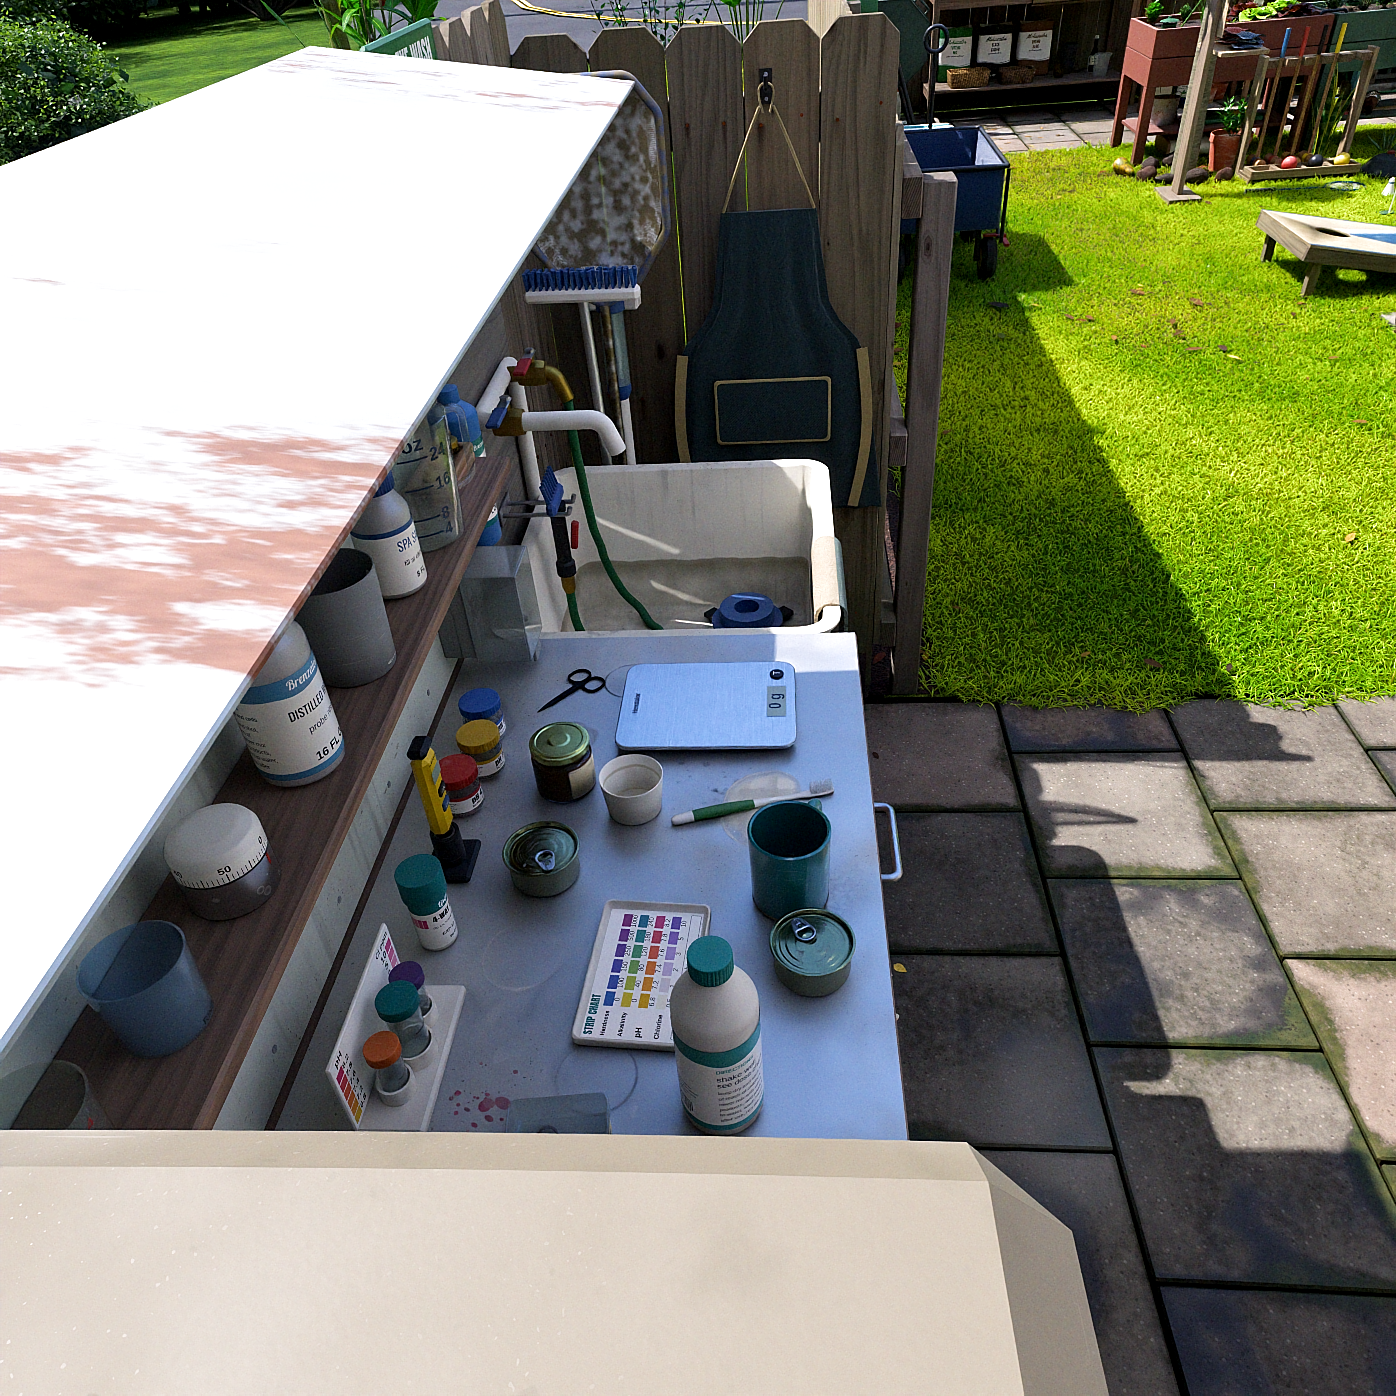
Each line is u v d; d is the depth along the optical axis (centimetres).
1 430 39.5
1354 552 312.9
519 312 192.8
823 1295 12.7
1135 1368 151.9
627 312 216.1
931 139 569.9
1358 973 200.8
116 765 26.3
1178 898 217.1
